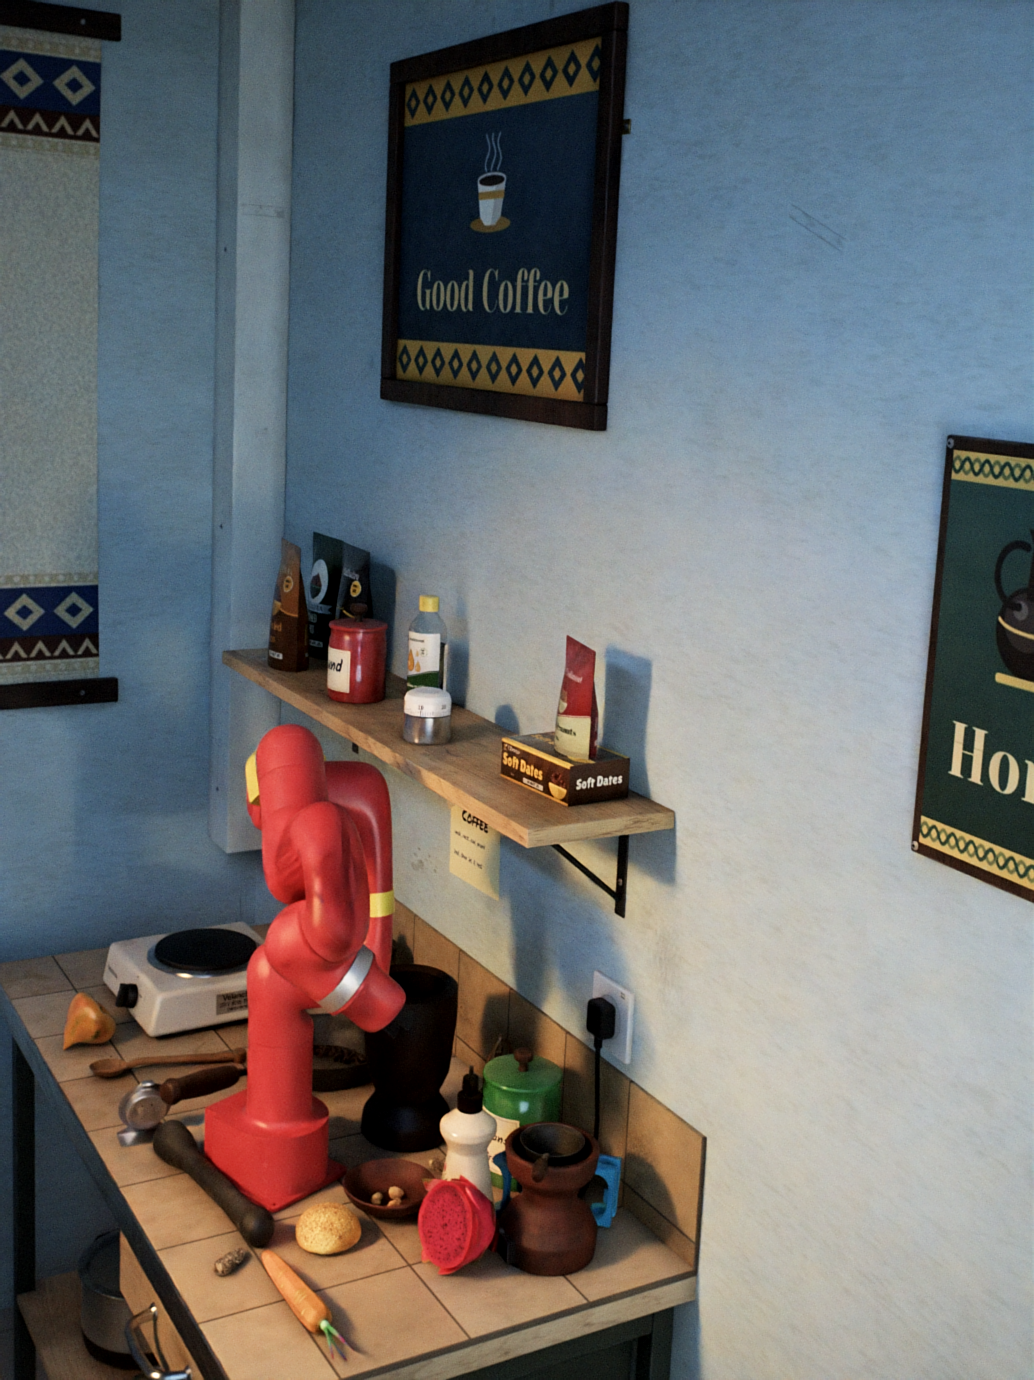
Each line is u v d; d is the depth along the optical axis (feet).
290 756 6.002
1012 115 4.465
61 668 9.180
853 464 5.092
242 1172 6.329
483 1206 5.874
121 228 8.963
